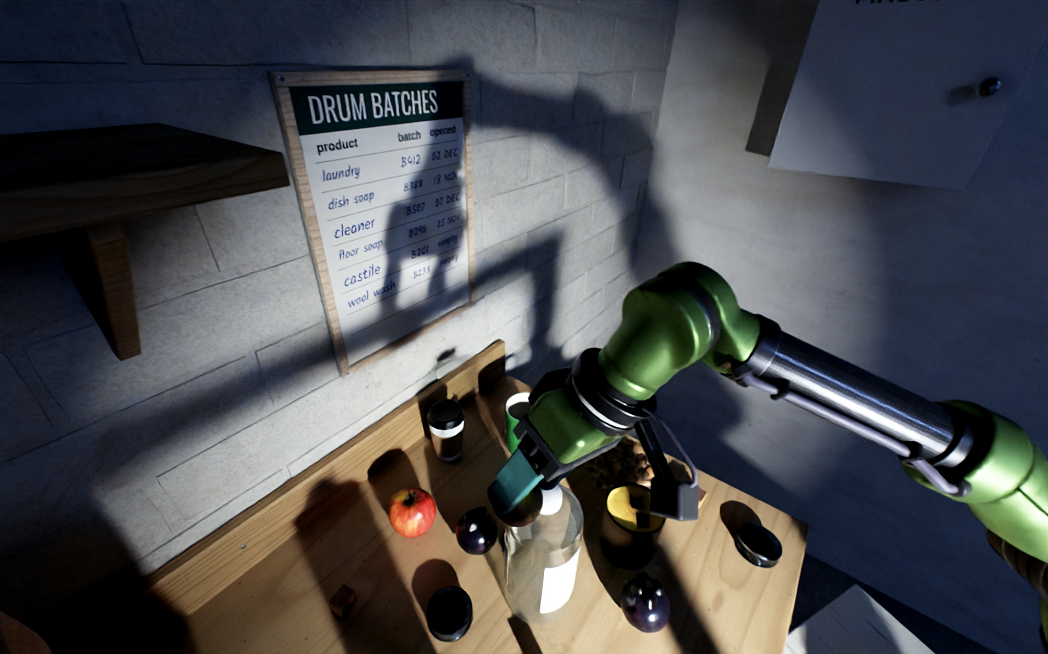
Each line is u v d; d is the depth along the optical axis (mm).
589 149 1034
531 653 544
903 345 1153
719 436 1610
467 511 647
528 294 1036
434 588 609
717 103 1191
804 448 1430
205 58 411
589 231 1189
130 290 314
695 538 679
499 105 745
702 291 270
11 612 436
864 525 1411
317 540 667
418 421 826
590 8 860
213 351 507
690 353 270
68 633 477
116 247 261
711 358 293
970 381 1098
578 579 623
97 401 434
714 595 607
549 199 969
